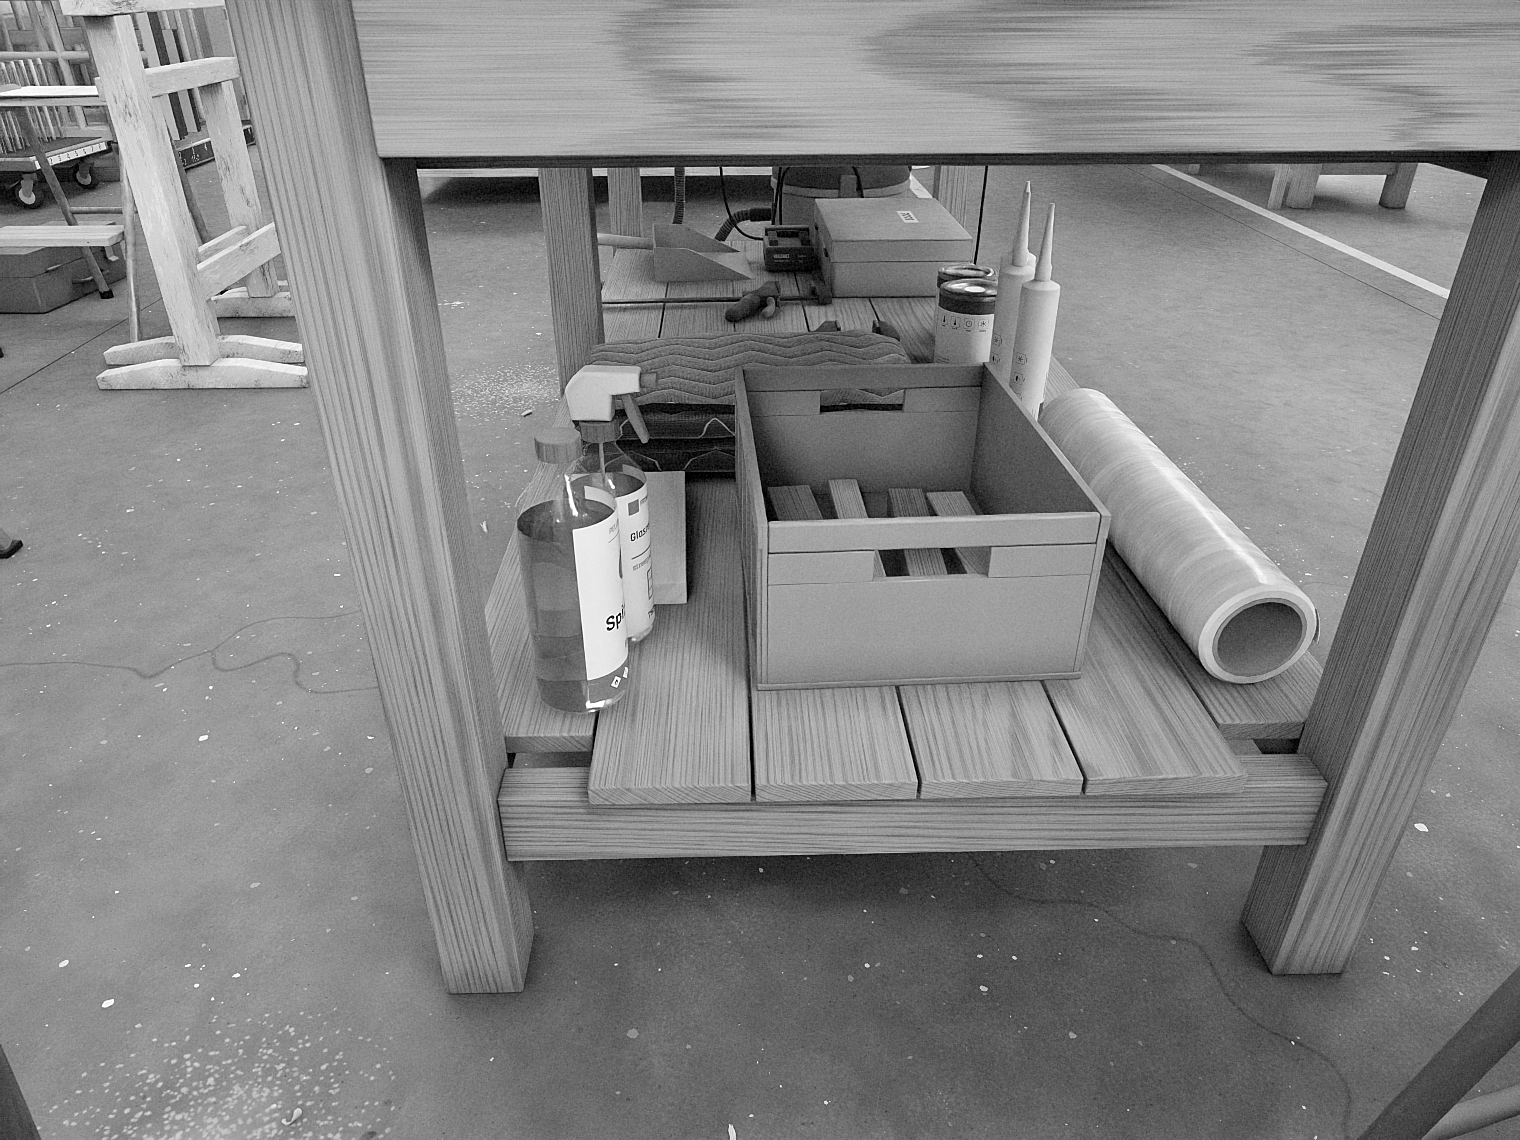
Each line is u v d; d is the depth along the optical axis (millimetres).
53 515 1794
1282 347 2576
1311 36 566
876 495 1286
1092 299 2952
